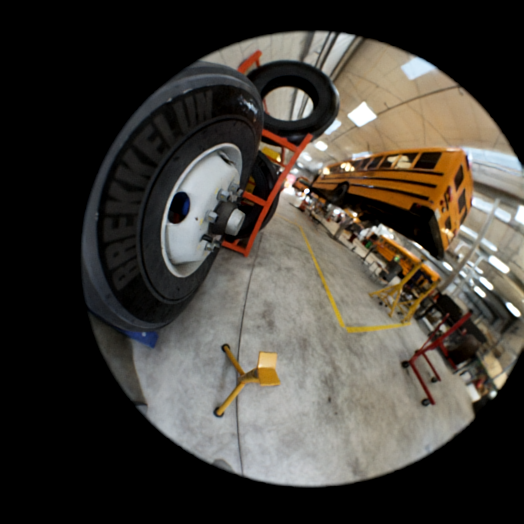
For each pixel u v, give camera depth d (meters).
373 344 1.243
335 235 5.992
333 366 0.793
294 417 0.371
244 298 0.906
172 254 0.273
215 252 0.700
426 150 1.699
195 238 0.306
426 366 1.267
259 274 1.235
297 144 0.986
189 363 0.341
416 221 2.457
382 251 14.634
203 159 0.231
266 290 1.120
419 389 0.789
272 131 0.778
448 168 1.264
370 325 1.565
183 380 0.258
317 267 2.177
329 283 1.944
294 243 2.488
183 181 0.201
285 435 0.263
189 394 0.226
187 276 0.398
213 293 0.760
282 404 0.418
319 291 1.608
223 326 0.631
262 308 0.935
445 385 0.931
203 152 0.190
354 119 3.049
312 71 0.416
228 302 0.789
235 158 0.405
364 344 1.177
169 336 0.360
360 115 2.686
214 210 0.360
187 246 0.293
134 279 0.103
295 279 1.532
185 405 0.173
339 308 1.531
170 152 0.092
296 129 0.806
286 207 5.760
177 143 0.093
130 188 0.055
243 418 0.269
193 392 0.246
